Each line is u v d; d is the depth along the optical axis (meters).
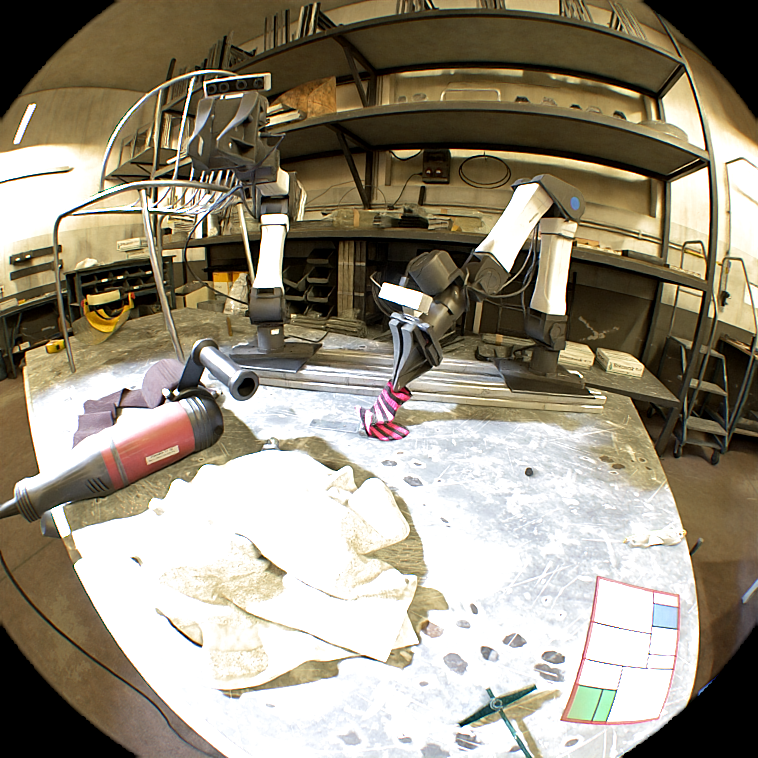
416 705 0.153
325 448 0.477
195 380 0.438
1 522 0.700
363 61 1.965
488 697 0.154
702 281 1.240
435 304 0.532
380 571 0.261
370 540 0.274
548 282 0.571
